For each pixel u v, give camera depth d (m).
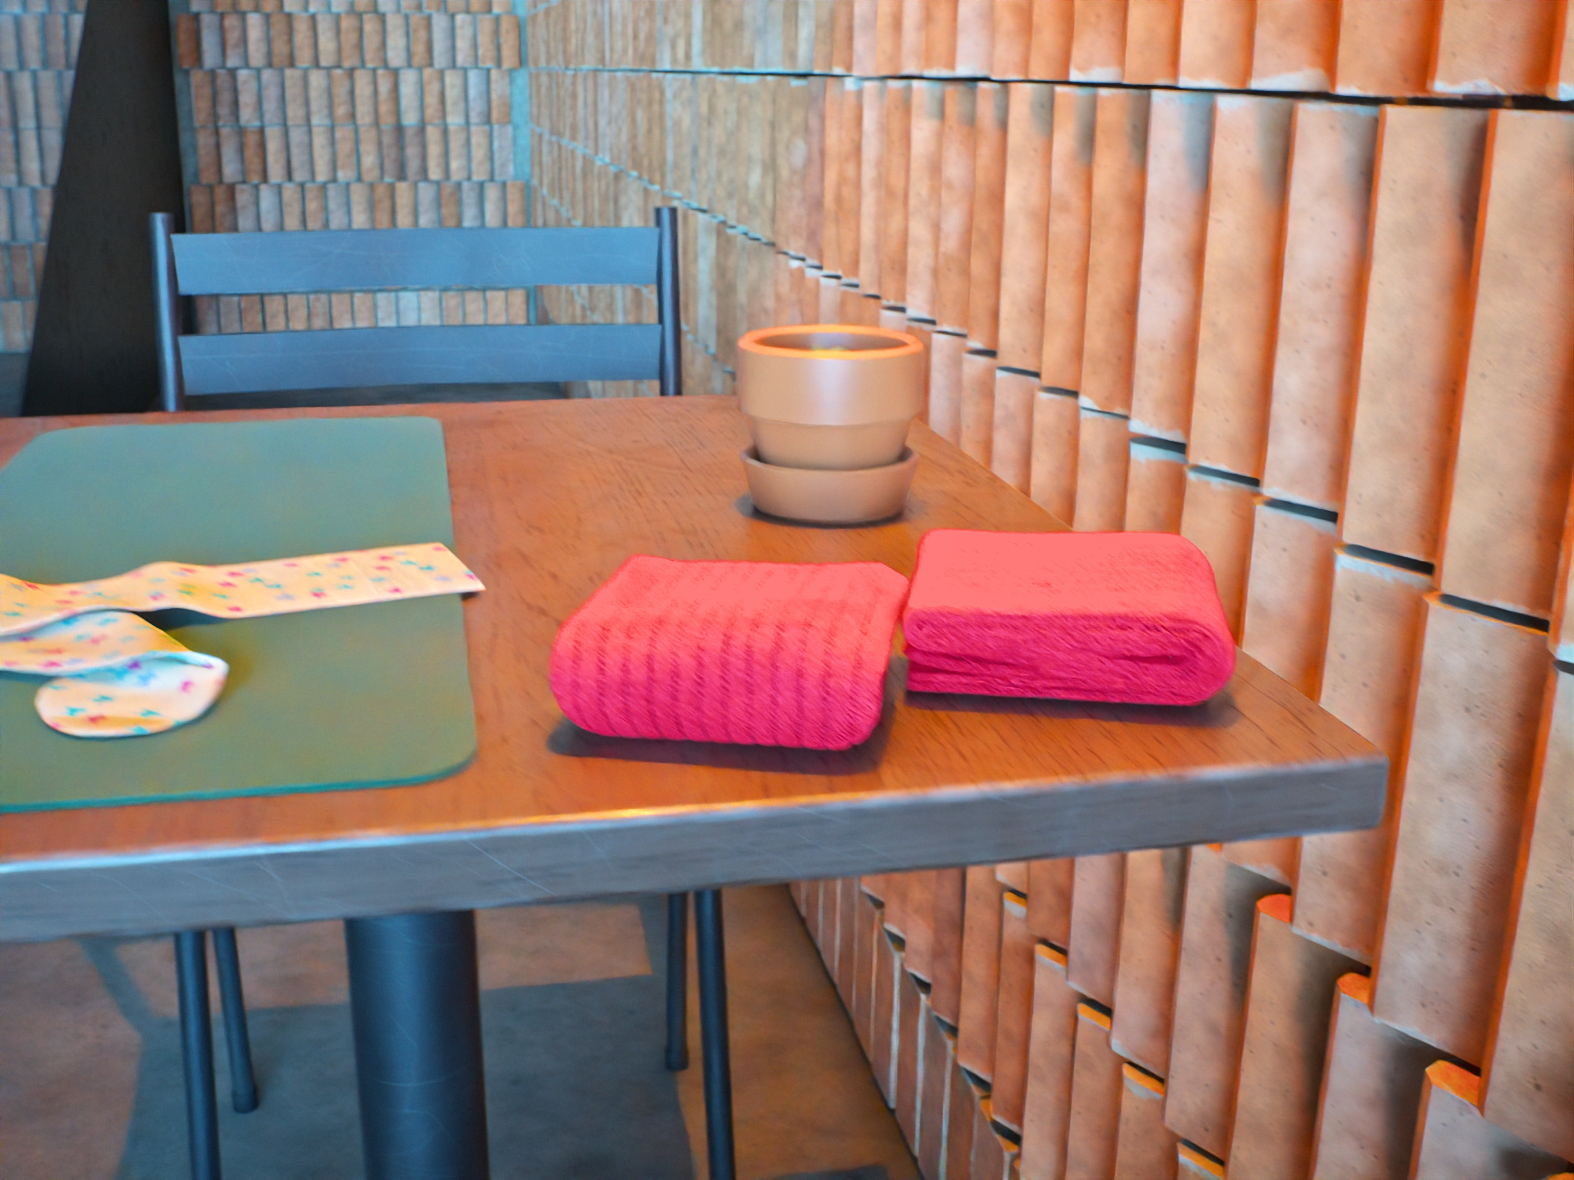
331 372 1.396
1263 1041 0.817
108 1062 1.631
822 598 0.528
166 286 1.340
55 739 0.495
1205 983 0.887
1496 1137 0.646
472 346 1.418
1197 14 0.826
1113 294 0.966
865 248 1.475
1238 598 0.851
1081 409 1.002
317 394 4.954
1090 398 0.994
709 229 2.274
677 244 1.421
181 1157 1.490
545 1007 1.745
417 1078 0.771
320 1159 1.492
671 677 0.491
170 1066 1.627
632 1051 1.668
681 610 0.510
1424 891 0.674
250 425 0.929
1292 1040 0.803
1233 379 0.826
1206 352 0.836
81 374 3.843
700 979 1.168
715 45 2.165
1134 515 0.940
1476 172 0.641
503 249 1.408
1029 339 1.114
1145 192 0.894
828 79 1.574
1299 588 0.781
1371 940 0.741
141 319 4.699
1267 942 0.804
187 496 0.776
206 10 5.438
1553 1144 0.613
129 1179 1.457
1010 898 1.194
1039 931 1.129
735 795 0.470
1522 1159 0.639
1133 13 0.900
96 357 4.029
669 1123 1.554
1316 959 0.783
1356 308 0.730
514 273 1.415
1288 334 0.760
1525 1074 0.617
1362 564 0.711
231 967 1.498
